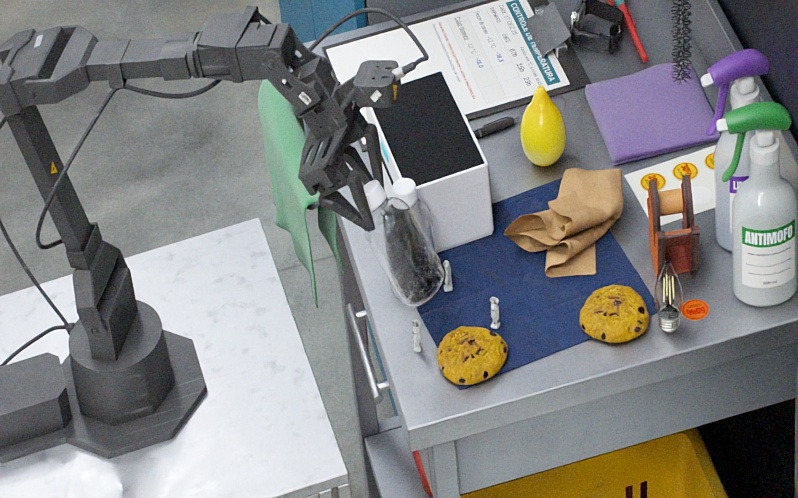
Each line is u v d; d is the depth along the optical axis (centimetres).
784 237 281.6
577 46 329.0
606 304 287.3
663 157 309.6
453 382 283.1
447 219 298.0
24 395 298.6
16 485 295.3
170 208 449.8
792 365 294.4
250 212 446.3
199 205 449.5
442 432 280.3
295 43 272.4
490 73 326.0
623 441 293.9
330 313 423.5
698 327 285.8
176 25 493.1
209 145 462.5
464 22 335.3
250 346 309.1
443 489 287.7
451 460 285.6
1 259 444.6
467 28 334.1
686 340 284.4
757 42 304.1
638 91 318.2
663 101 315.9
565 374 282.6
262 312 313.6
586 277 294.3
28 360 303.2
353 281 354.1
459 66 327.9
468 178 295.6
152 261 323.6
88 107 475.9
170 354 308.2
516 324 289.5
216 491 290.8
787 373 294.8
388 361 287.6
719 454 365.3
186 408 300.6
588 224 295.2
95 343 296.0
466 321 291.0
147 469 294.9
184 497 290.7
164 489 292.0
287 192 326.2
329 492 291.5
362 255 302.2
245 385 303.9
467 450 288.4
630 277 293.2
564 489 337.4
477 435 287.6
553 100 320.9
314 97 269.1
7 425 297.5
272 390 302.7
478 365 282.5
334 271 431.5
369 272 299.7
